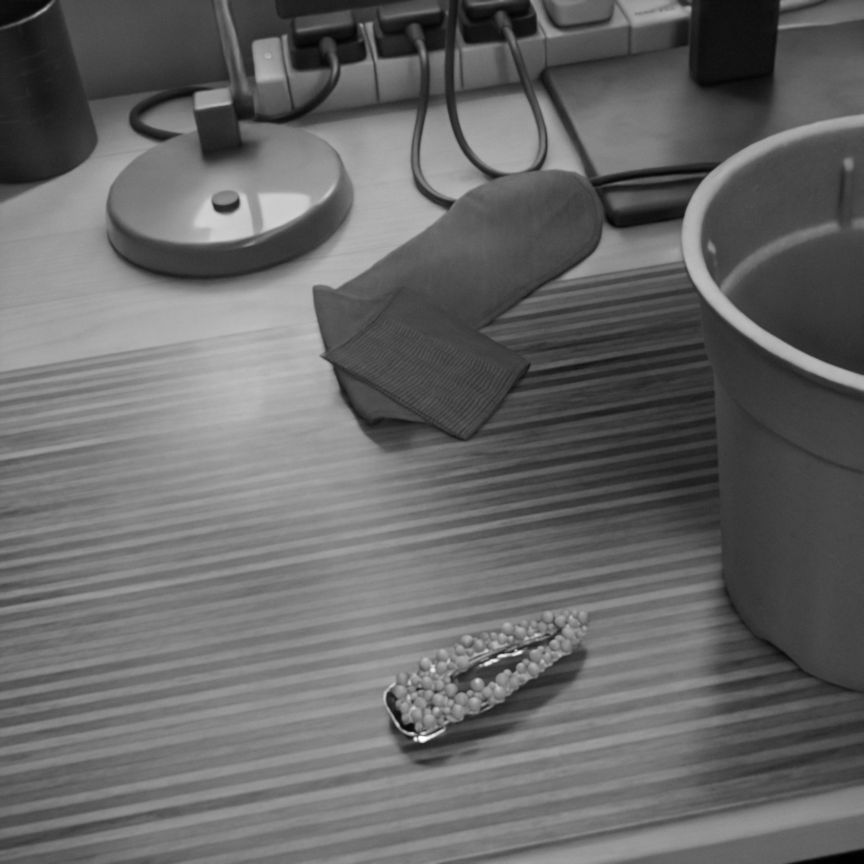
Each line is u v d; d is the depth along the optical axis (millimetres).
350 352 646
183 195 753
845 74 817
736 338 412
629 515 566
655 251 714
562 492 579
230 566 562
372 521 575
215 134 781
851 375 379
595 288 689
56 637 541
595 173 757
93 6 971
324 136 836
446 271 711
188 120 866
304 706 505
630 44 865
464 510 576
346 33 833
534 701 498
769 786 463
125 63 1003
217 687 515
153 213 743
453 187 779
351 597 544
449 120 787
